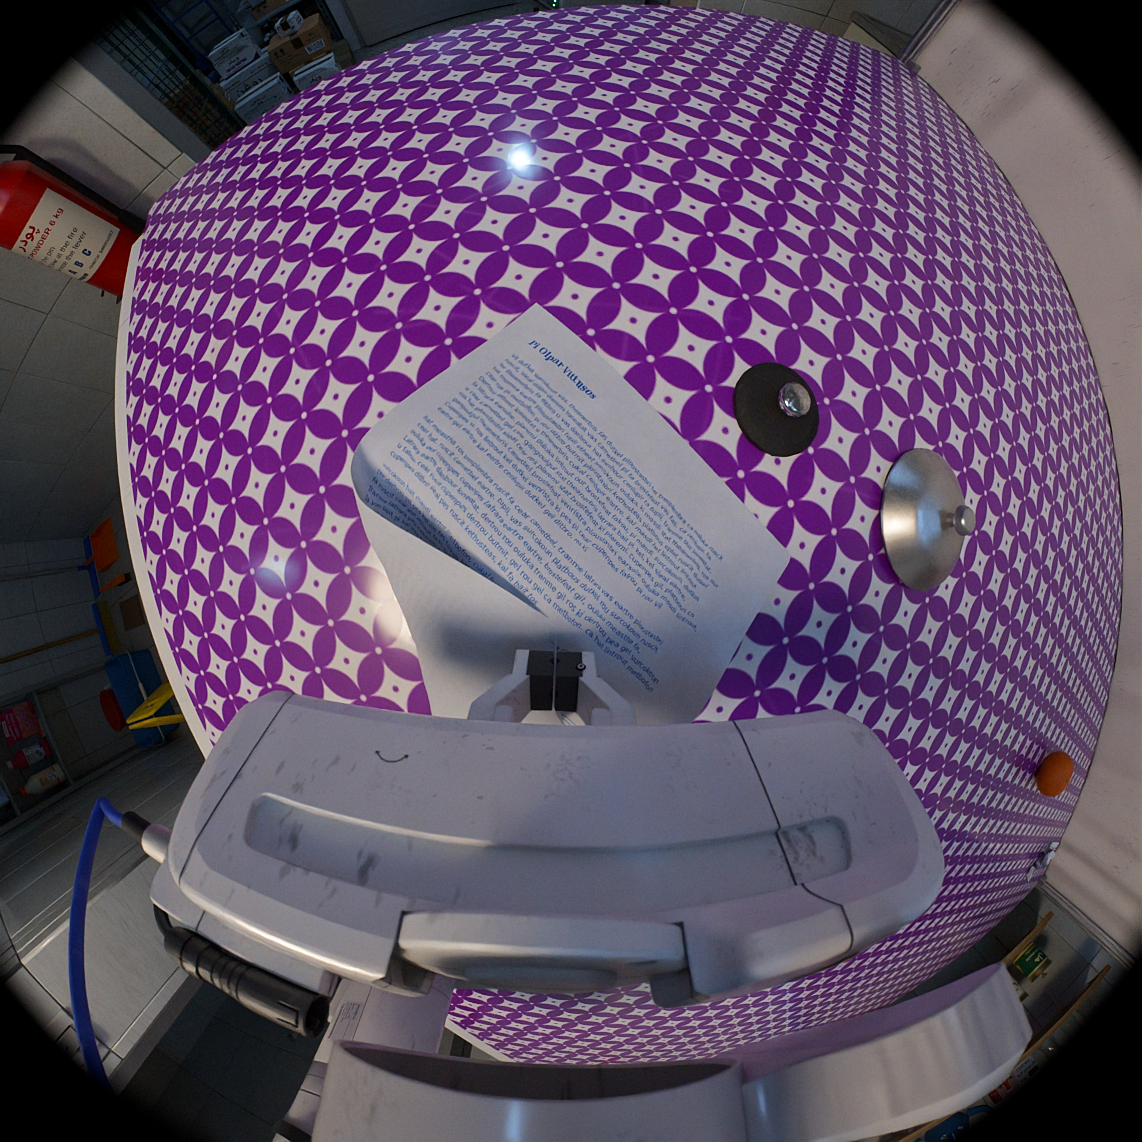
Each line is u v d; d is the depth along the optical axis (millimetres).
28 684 642
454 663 187
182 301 200
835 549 210
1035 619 210
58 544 986
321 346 205
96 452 819
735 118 179
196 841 50
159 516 217
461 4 744
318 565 217
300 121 181
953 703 218
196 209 190
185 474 214
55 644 818
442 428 181
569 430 194
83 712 921
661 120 182
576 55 173
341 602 219
